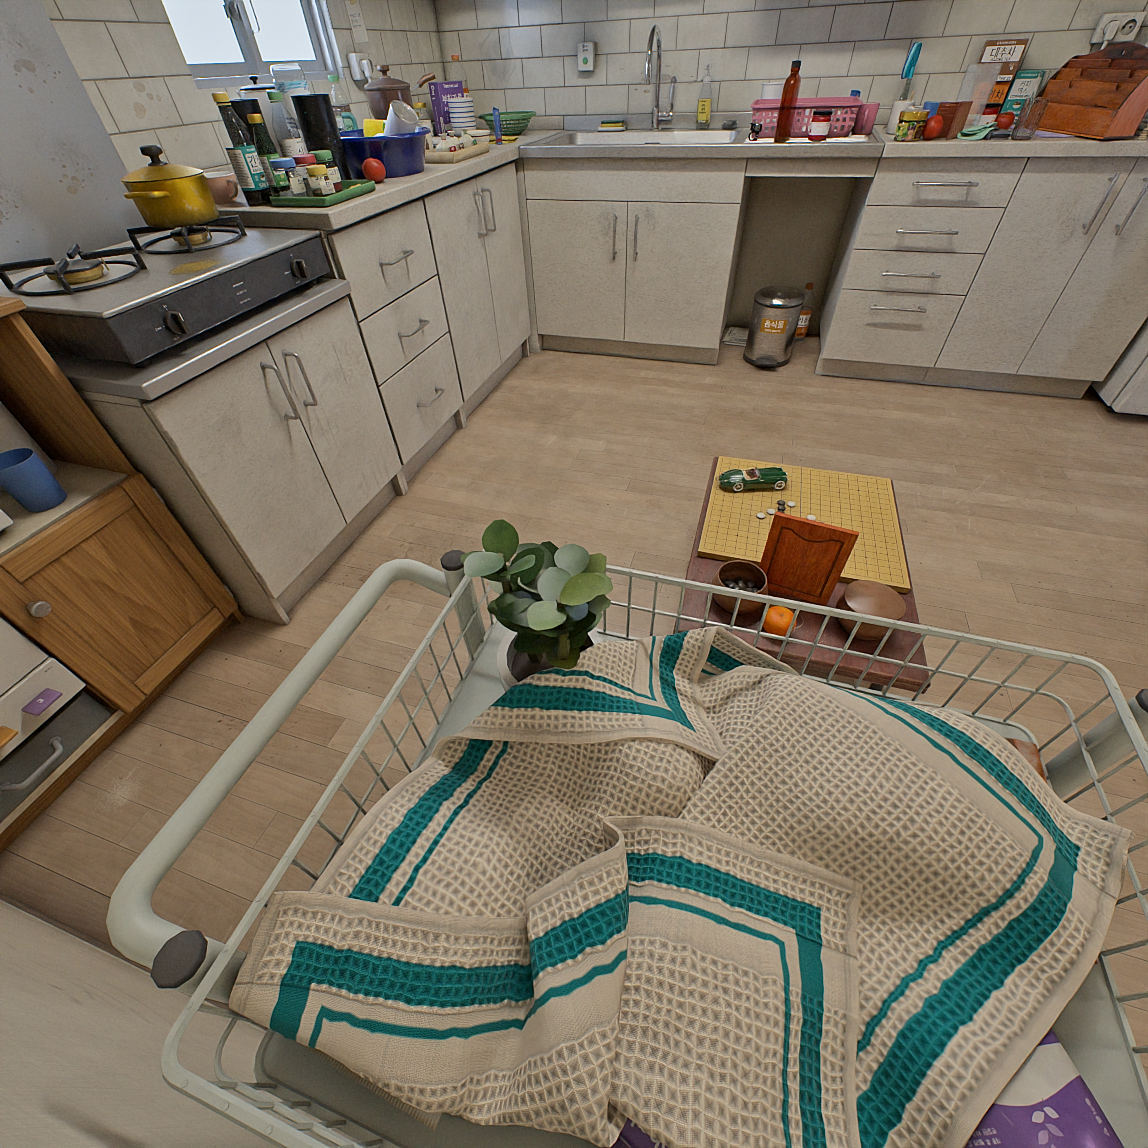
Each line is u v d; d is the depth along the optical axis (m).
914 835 0.293
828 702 0.354
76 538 1.026
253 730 0.326
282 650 1.388
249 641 1.414
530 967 0.284
